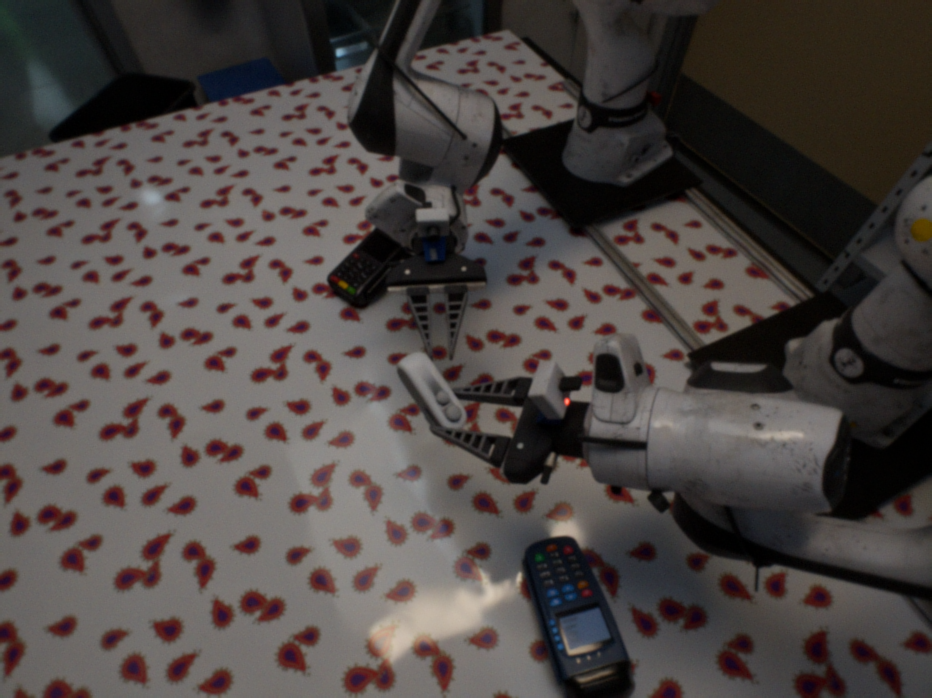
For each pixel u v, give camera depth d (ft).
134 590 2.087
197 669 1.930
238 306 2.908
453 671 1.919
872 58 4.996
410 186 2.000
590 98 3.013
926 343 1.855
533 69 4.280
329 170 3.572
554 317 2.834
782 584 2.067
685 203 3.337
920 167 3.681
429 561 2.137
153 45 5.905
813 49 5.437
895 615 1.996
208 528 2.223
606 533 2.190
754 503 1.238
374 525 2.222
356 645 1.970
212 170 3.593
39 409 2.557
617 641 1.833
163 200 3.424
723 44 6.315
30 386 2.633
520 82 4.169
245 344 2.761
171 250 3.162
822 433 1.162
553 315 2.842
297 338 2.778
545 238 3.174
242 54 6.409
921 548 1.168
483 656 1.944
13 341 2.794
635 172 3.331
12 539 2.204
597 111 3.013
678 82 7.122
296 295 2.947
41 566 2.141
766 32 5.798
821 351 2.278
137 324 2.847
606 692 1.739
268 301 2.925
